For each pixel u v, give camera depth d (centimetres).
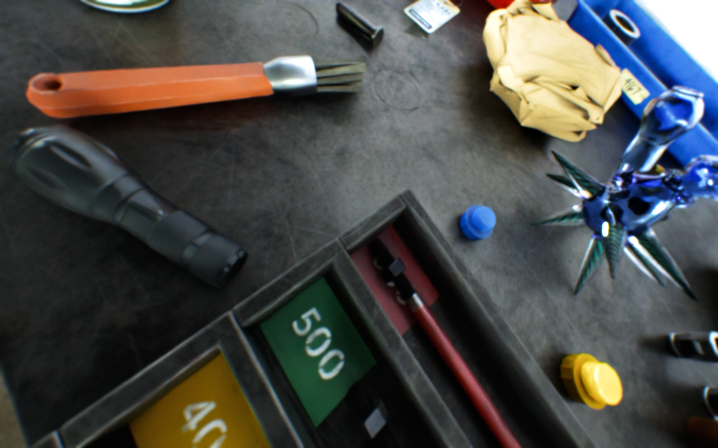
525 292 25.0
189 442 14.3
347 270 17.2
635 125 45.6
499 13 33.7
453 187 27.4
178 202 18.9
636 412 23.7
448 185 27.3
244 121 23.0
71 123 18.7
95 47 21.4
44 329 14.4
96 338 14.9
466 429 18.9
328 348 18.1
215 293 17.4
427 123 29.9
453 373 19.2
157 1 24.1
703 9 64.5
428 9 39.2
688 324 30.2
